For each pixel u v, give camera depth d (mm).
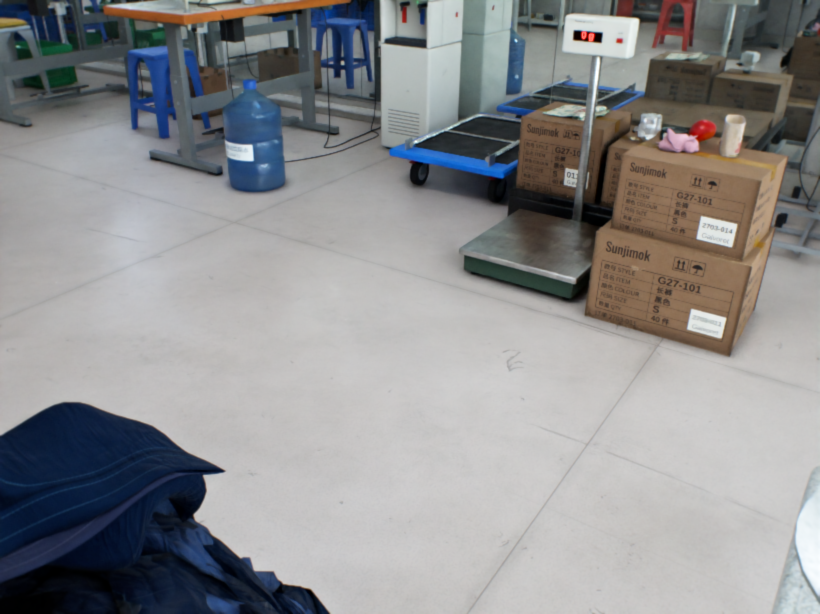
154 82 4191
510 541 1575
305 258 2843
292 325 2383
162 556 719
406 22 3875
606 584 1477
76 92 5016
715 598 1451
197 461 749
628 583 1480
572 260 2599
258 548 1549
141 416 1947
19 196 3411
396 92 3976
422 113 3937
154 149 3945
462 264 2811
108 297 2539
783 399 2050
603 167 2989
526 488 1720
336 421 1937
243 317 2426
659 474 1769
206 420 1935
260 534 1584
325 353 2234
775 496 1707
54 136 4308
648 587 1472
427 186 3606
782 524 1629
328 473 1758
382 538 1578
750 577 1498
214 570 750
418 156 3410
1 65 4424
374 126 4600
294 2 3798
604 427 1928
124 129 4464
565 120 2988
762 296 2604
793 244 2852
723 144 2196
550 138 3000
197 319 2410
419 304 2520
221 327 2366
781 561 1536
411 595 1447
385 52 3917
